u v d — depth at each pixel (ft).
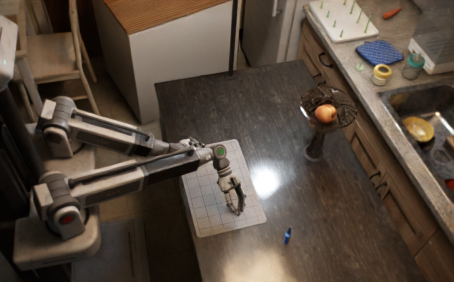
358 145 7.611
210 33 9.482
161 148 5.962
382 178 7.034
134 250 7.524
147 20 8.598
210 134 7.192
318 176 6.764
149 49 8.872
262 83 7.951
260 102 7.664
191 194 6.481
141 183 5.298
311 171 6.816
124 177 5.140
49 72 9.184
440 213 5.721
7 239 5.519
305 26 8.658
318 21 8.090
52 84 11.028
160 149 5.957
